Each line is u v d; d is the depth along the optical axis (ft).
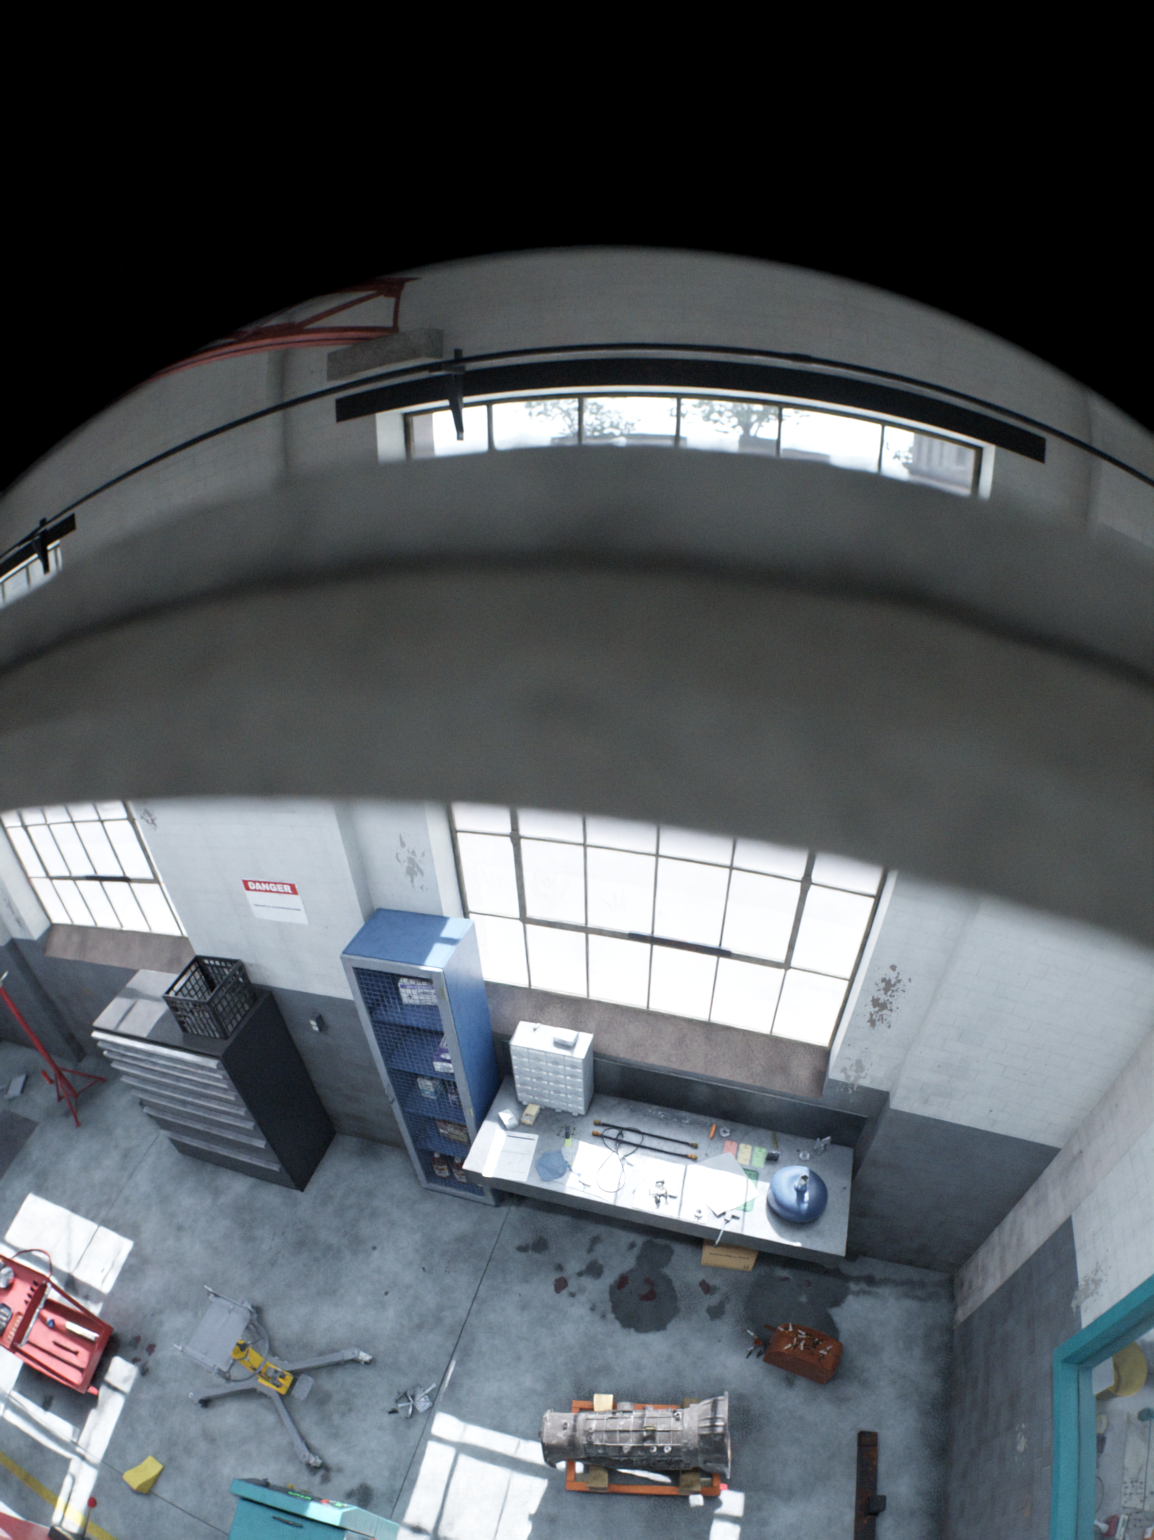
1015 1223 10.844
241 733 0.729
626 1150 11.404
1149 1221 6.890
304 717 0.708
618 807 0.679
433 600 0.701
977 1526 8.949
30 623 0.834
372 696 0.686
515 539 0.712
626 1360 12.229
